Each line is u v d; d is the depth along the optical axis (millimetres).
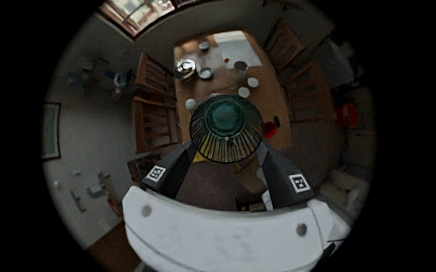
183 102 507
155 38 382
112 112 749
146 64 456
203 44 407
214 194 1309
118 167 758
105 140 632
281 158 53
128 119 1051
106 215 312
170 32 377
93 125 465
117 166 746
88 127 396
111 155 691
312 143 874
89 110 394
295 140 970
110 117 720
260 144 84
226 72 439
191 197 1413
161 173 52
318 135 824
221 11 238
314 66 174
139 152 427
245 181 643
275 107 397
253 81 392
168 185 53
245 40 376
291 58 297
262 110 417
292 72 857
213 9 220
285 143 397
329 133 721
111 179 599
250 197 1183
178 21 291
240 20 310
